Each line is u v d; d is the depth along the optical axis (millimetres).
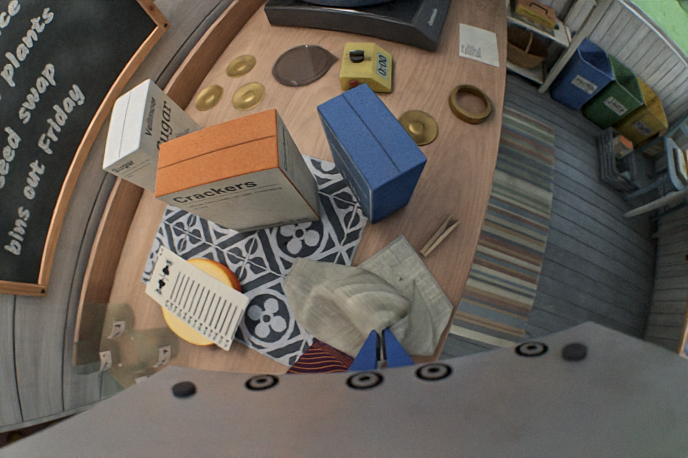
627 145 965
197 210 276
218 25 439
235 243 404
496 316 1136
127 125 275
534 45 1167
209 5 405
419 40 405
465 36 425
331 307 325
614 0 499
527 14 891
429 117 400
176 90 431
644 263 1001
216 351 380
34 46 139
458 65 414
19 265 224
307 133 424
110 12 225
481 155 379
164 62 390
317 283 373
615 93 878
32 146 208
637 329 937
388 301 209
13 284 210
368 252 377
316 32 470
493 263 1184
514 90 1331
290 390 52
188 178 218
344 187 397
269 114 217
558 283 1112
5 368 179
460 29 430
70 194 300
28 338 244
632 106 839
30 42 128
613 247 1075
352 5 388
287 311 375
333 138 274
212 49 462
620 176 996
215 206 273
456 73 411
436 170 385
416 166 234
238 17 475
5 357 184
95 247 372
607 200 1127
